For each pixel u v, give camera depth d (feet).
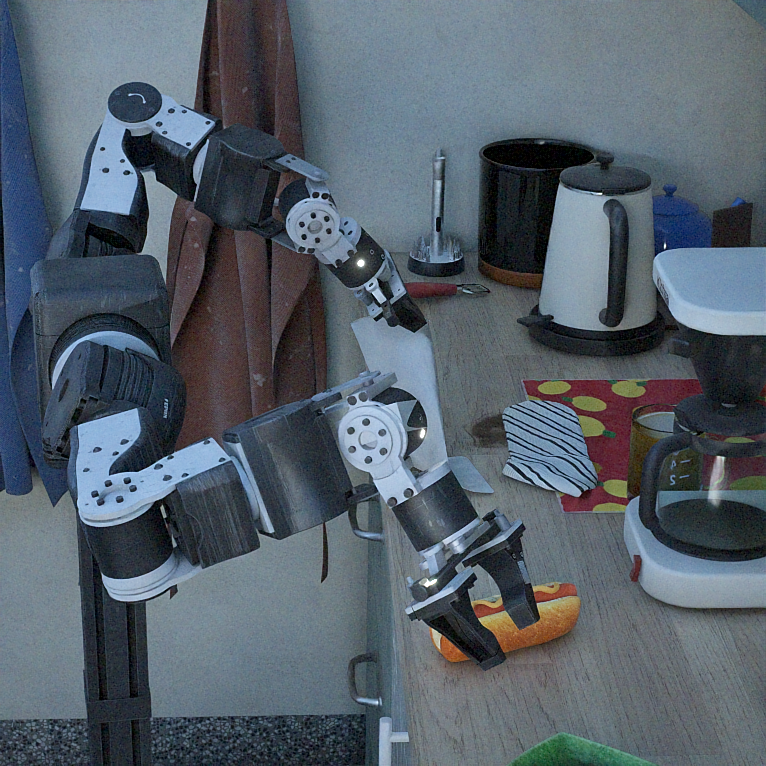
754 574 5.921
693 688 5.557
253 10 8.504
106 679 6.086
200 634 10.040
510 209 8.650
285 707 10.239
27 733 10.219
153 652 10.067
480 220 8.845
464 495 4.795
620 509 6.648
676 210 8.610
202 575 9.905
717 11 8.896
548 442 7.124
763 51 8.981
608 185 7.842
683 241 8.569
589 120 9.068
